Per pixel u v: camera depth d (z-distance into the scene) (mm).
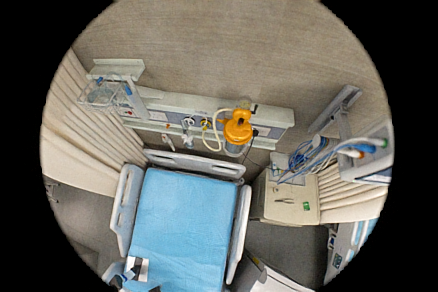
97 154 958
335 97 659
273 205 1279
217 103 803
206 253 1217
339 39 441
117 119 1120
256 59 589
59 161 766
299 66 575
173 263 1192
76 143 850
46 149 662
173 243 1242
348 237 1109
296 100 734
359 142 387
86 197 2007
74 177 880
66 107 699
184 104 799
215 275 1157
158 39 574
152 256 1211
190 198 1316
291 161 1170
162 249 1233
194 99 815
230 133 715
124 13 482
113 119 1056
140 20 508
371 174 340
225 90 764
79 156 812
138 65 699
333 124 826
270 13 432
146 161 1642
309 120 841
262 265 1042
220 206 1294
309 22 426
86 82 785
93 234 1787
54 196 1975
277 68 605
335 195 1117
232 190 1318
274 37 498
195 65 663
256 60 592
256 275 1017
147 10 473
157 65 692
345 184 1034
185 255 1219
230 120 749
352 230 1089
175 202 1314
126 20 509
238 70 650
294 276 1604
